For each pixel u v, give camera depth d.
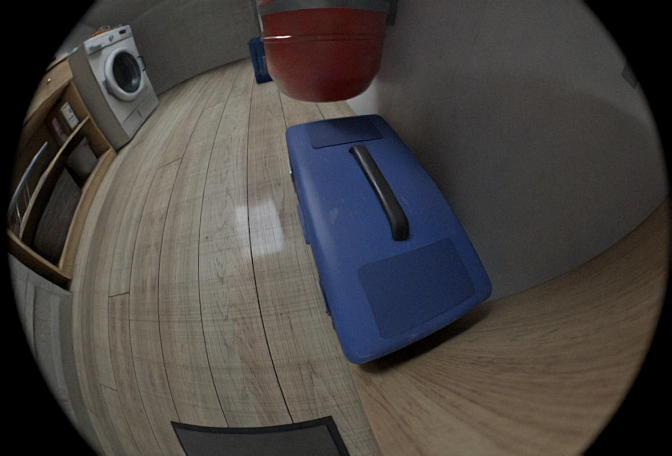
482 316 0.217
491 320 0.178
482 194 0.264
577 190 0.104
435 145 0.341
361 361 0.159
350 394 0.266
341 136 0.310
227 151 0.565
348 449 0.203
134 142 0.694
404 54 0.304
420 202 0.248
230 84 0.934
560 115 0.096
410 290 0.189
